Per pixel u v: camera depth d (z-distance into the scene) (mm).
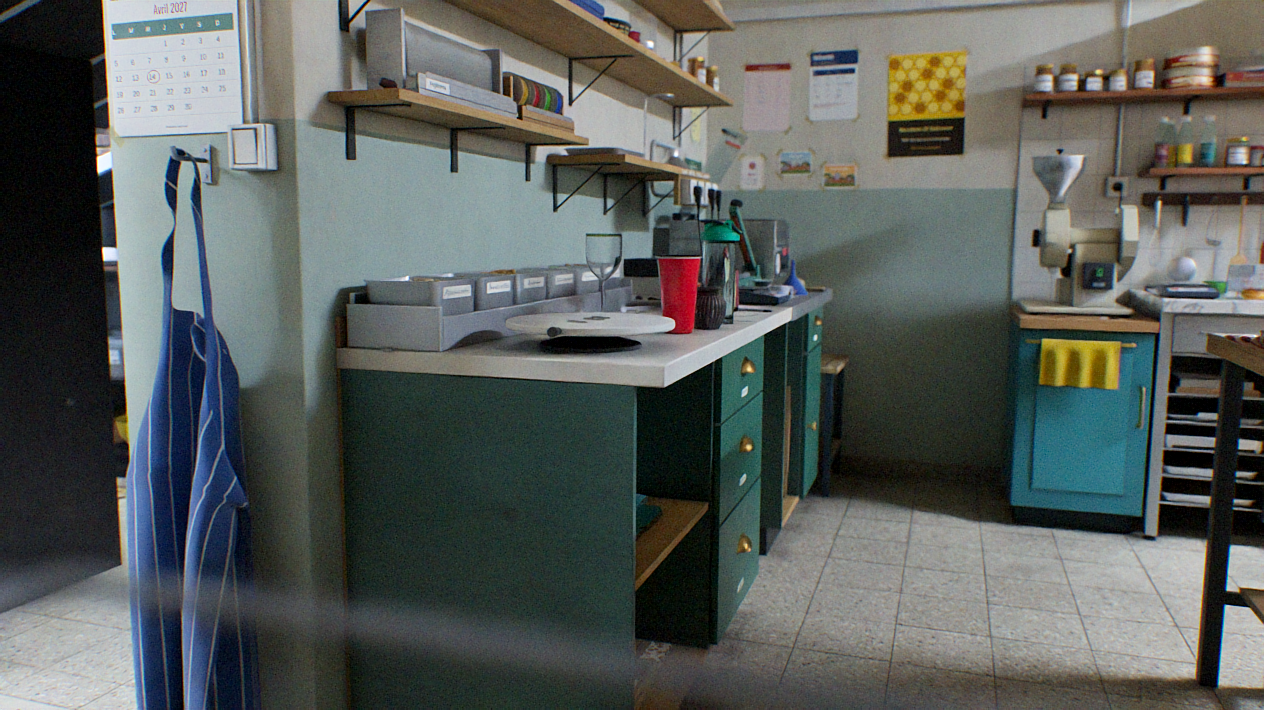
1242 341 2213
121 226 1846
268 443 1791
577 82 2932
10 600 223
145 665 1754
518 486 1734
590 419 1673
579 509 1699
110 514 3099
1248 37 3737
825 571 3134
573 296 2385
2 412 2728
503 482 1743
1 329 2713
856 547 3375
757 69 4357
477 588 1786
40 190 2810
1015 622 2731
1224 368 2267
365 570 1863
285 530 1802
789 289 3170
